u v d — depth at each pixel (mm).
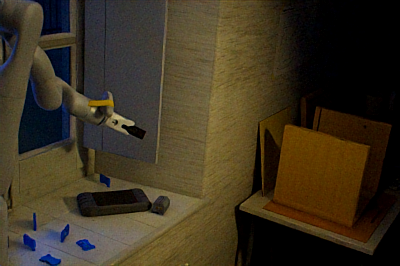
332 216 2523
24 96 1559
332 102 3302
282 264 3215
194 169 2250
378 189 2925
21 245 1845
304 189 2544
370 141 2734
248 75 2349
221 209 2479
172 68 2137
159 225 2056
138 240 1950
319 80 3155
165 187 2312
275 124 2725
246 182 2641
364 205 2650
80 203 2072
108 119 1897
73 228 1970
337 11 3100
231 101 2278
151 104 2074
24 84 1544
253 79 2402
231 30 2120
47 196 2149
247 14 2197
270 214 2528
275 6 2398
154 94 2058
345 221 2503
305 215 2551
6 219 1664
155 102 2067
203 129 2184
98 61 2075
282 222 2504
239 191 2598
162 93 2181
